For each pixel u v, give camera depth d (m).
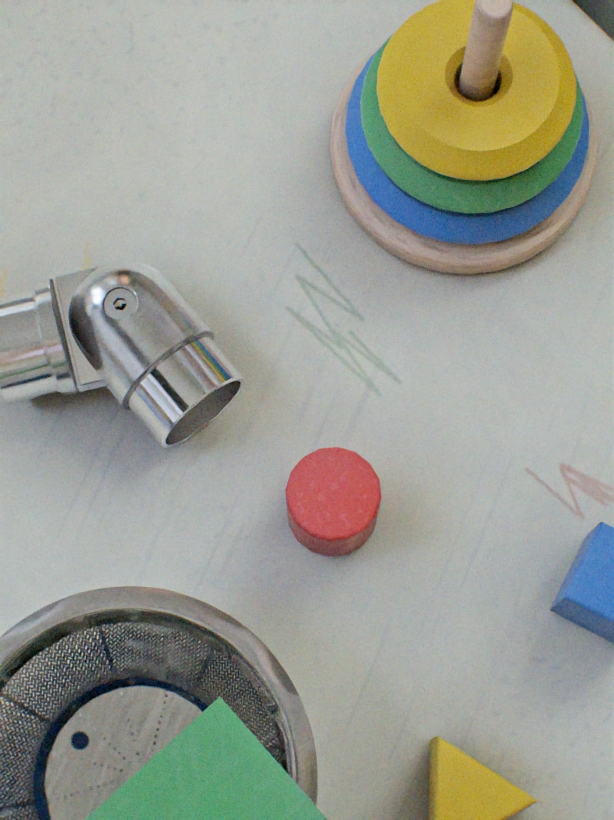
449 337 0.685
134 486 0.671
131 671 0.621
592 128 0.691
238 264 0.694
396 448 0.674
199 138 0.708
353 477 0.629
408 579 0.661
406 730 0.647
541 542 0.664
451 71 0.635
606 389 0.679
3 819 0.596
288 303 0.690
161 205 0.700
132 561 0.664
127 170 0.704
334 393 0.680
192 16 0.722
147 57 0.717
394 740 0.646
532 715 0.648
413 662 0.653
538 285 0.691
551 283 0.691
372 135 0.653
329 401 0.679
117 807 0.535
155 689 0.632
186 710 0.630
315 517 0.625
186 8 0.723
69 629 0.597
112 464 0.674
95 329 0.642
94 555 0.665
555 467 0.672
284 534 0.666
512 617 0.657
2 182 0.704
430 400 0.679
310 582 0.661
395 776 0.643
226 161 0.705
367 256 0.694
